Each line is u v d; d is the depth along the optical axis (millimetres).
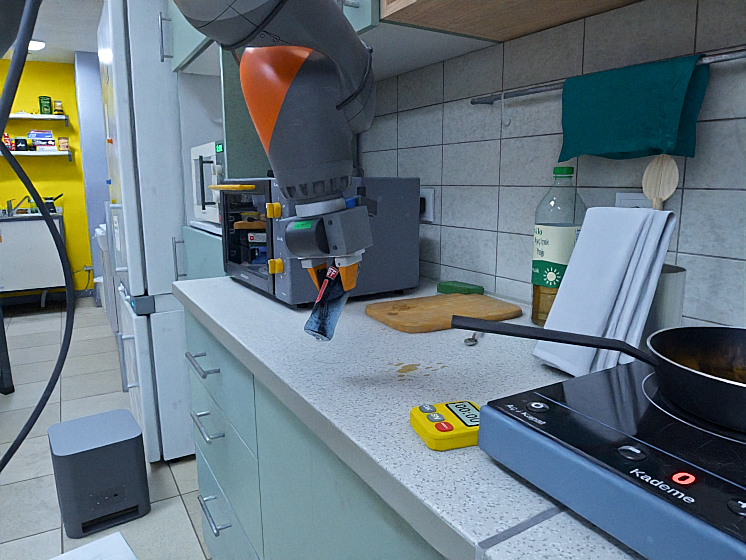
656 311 685
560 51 953
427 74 1299
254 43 498
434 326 909
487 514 407
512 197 1096
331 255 655
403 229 1160
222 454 1184
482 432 477
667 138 743
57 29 3839
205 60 1688
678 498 323
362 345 837
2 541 1655
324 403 618
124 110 1832
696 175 767
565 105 896
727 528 293
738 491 328
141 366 2004
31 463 2141
